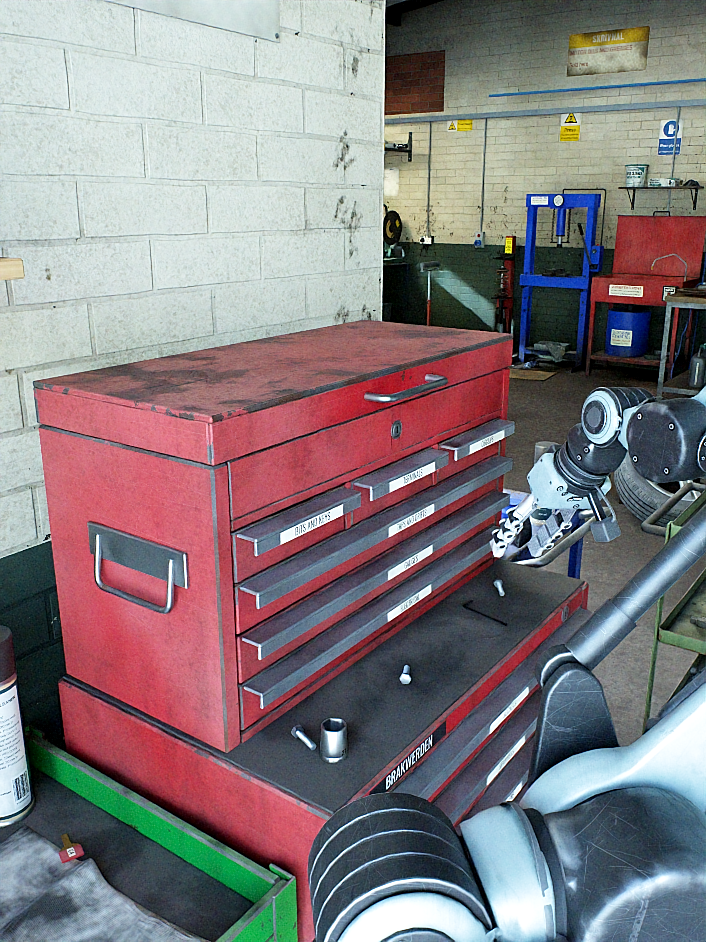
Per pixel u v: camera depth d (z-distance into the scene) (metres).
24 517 1.084
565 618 1.293
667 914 0.313
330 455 0.987
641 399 0.931
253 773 0.903
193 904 0.894
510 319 8.839
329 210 1.473
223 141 1.246
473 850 0.350
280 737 0.962
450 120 8.768
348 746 0.946
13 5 0.955
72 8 1.014
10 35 0.958
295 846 0.882
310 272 1.461
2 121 0.968
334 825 0.355
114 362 1.157
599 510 1.000
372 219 1.580
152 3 1.099
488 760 1.099
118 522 0.941
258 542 0.866
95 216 1.091
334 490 1.008
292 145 1.368
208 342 1.294
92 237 1.093
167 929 0.862
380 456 1.076
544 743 0.394
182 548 0.887
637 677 2.896
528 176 8.435
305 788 0.878
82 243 1.082
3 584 1.077
